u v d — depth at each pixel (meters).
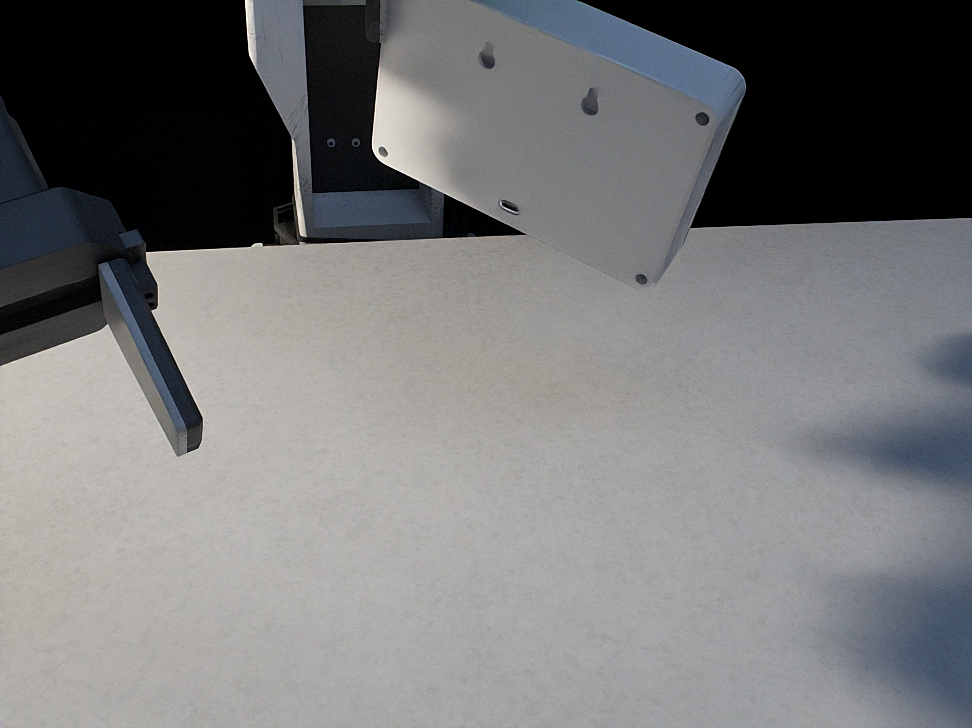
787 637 0.390
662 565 0.418
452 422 0.484
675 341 0.552
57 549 0.403
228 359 0.513
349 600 0.392
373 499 0.438
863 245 0.658
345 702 0.355
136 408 0.477
